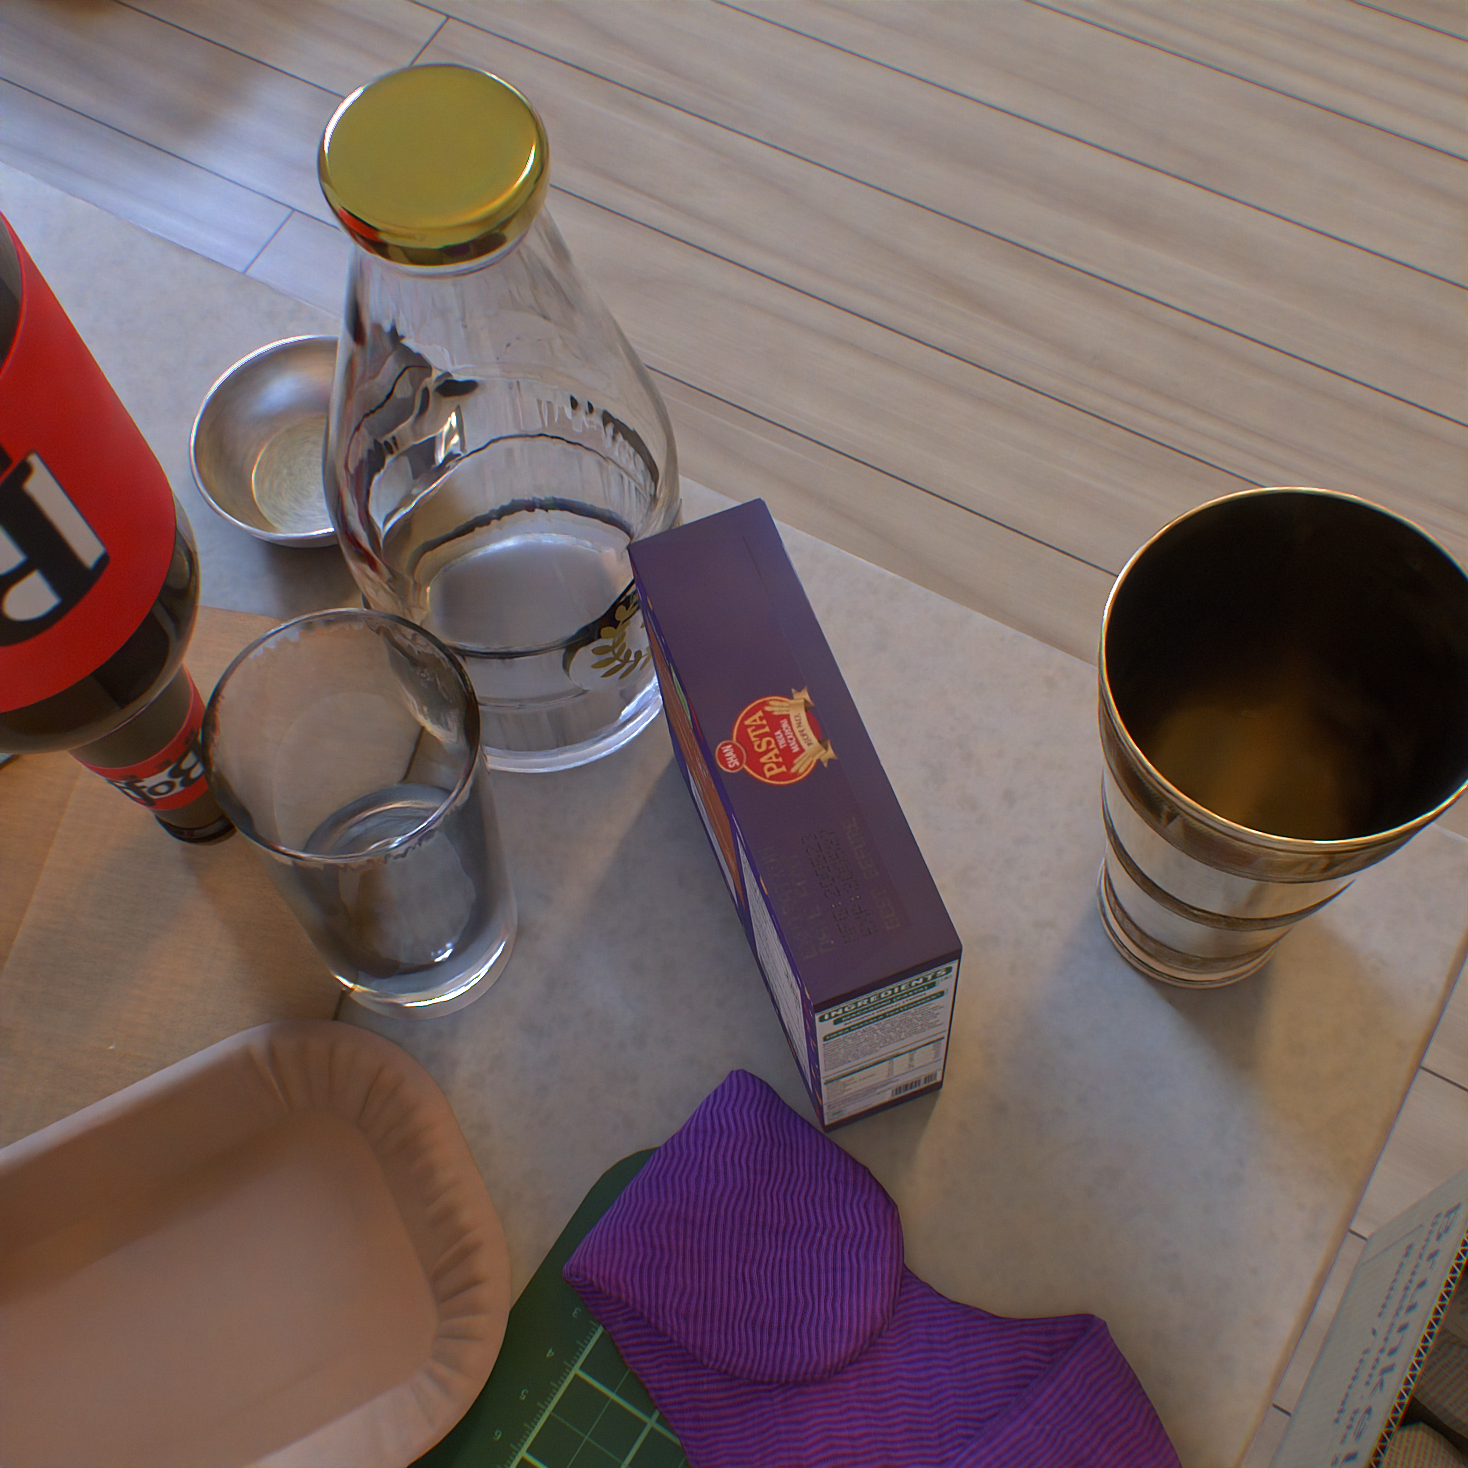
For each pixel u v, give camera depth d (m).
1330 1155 0.528
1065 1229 0.524
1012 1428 0.490
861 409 1.770
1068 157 1.877
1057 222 1.845
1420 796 0.449
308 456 0.646
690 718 0.470
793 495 1.736
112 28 2.035
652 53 1.969
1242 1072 0.539
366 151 0.405
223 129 1.966
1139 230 1.834
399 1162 0.534
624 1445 0.506
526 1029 0.558
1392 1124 0.532
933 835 0.575
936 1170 0.533
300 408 0.652
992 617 1.671
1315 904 0.469
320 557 0.630
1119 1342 0.511
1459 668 0.436
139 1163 0.539
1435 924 0.553
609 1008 0.559
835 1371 0.505
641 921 0.570
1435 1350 1.286
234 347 0.668
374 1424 0.504
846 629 0.606
